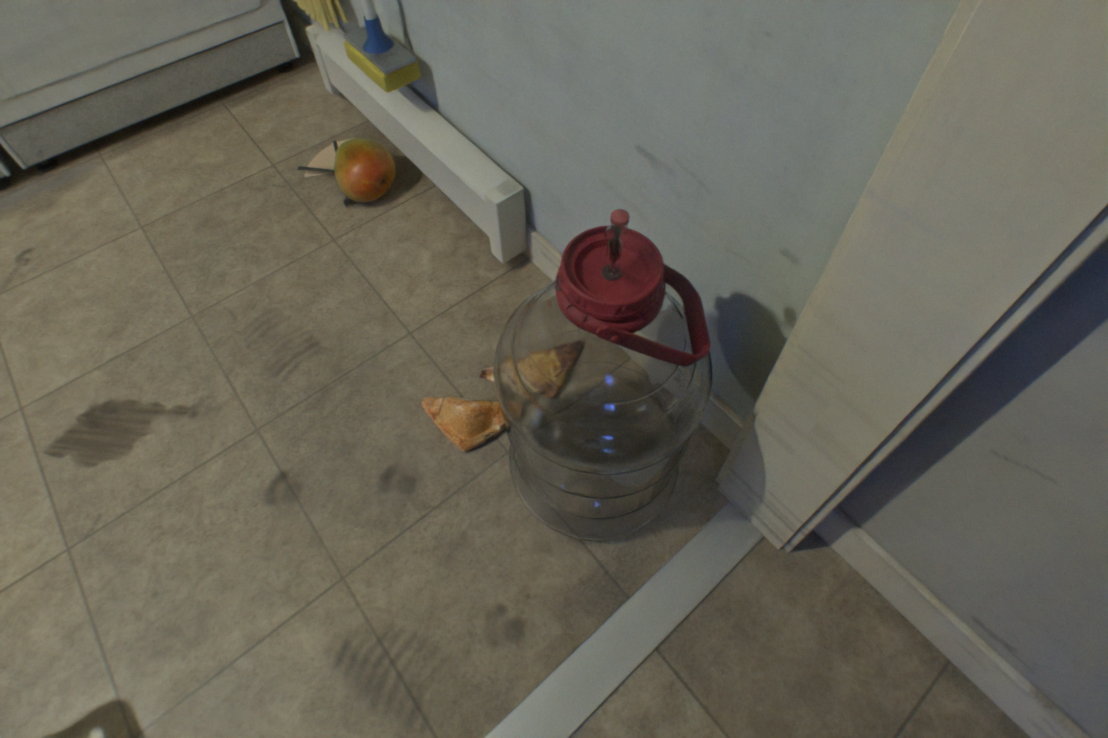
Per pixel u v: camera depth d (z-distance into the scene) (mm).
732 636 888
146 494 1016
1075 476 578
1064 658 708
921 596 842
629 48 757
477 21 1003
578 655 872
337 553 960
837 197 629
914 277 513
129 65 1447
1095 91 353
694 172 781
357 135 1559
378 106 1387
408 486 1023
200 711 837
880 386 608
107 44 1390
